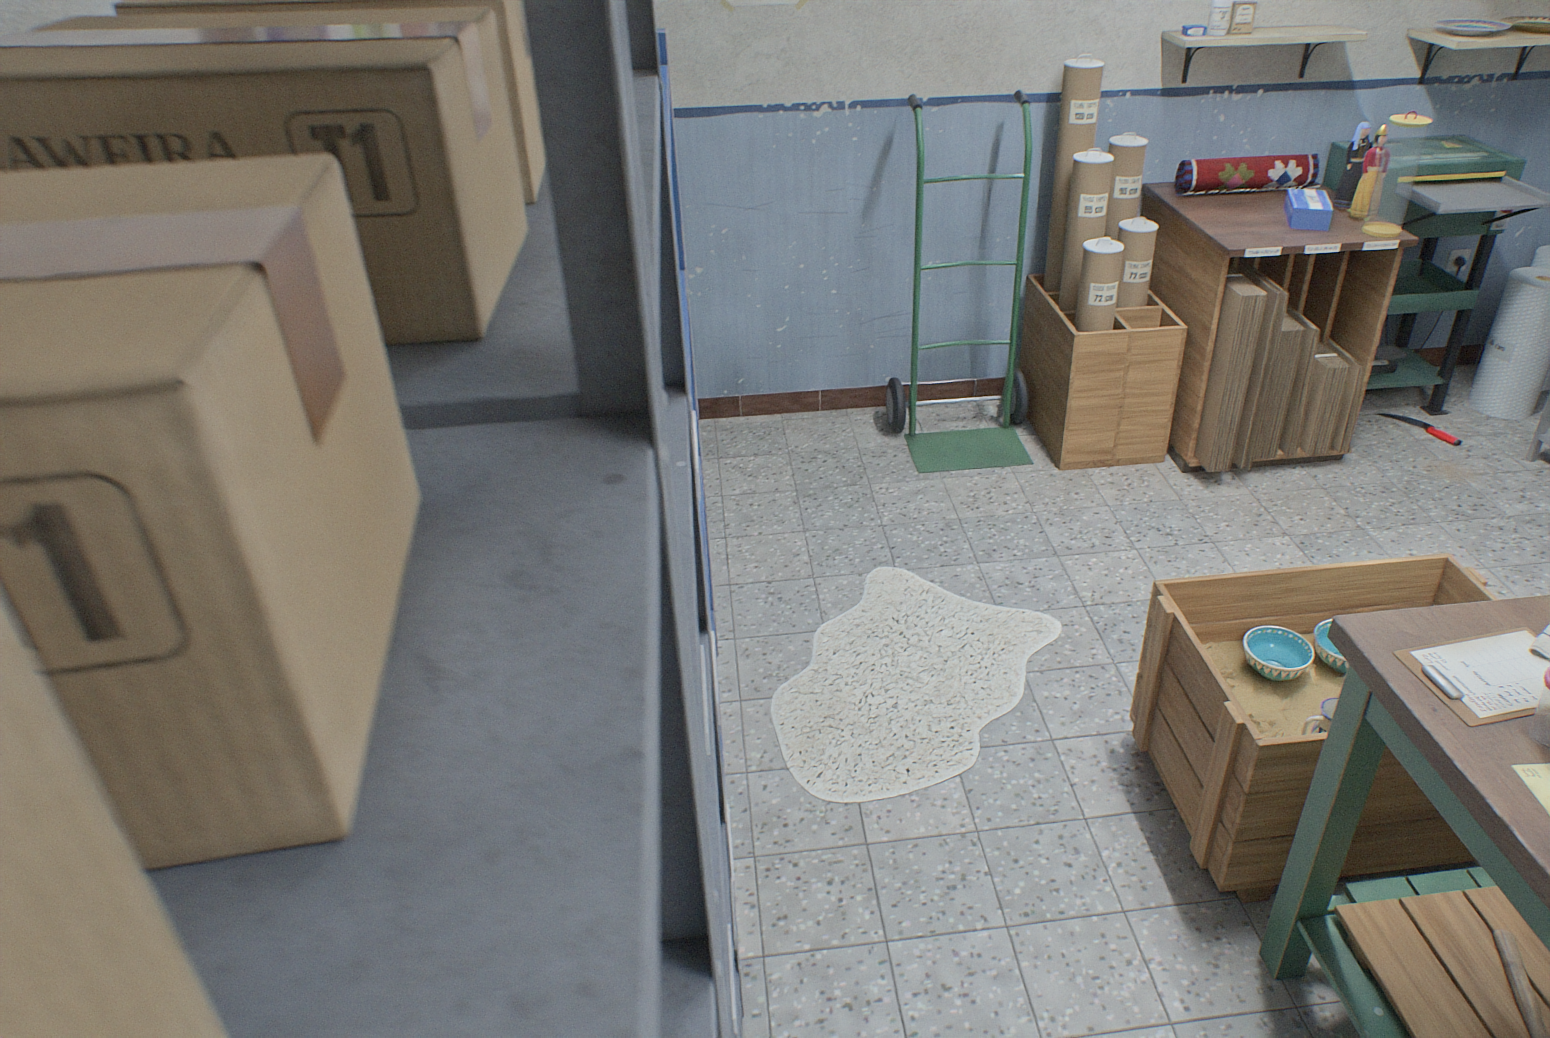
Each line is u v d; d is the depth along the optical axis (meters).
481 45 0.617
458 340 0.580
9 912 0.169
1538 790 1.433
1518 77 3.816
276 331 0.286
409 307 0.567
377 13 0.637
